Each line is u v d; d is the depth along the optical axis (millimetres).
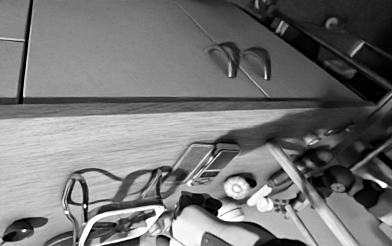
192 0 848
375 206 522
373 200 522
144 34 473
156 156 356
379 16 1755
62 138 254
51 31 366
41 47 325
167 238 241
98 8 501
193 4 805
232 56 541
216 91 392
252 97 418
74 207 370
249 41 683
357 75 2334
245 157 496
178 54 453
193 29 598
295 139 538
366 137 926
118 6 550
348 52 1409
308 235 342
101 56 358
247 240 162
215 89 396
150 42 453
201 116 327
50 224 379
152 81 351
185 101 340
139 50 413
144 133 305
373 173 818
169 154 367
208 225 181
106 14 490
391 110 792
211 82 410
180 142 354
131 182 383
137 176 377
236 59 535
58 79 286
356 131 808
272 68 571
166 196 481
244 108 366
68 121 241
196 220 186
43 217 355
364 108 576
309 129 528
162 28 532
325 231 834
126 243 595
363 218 950
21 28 345
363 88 2635
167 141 339
